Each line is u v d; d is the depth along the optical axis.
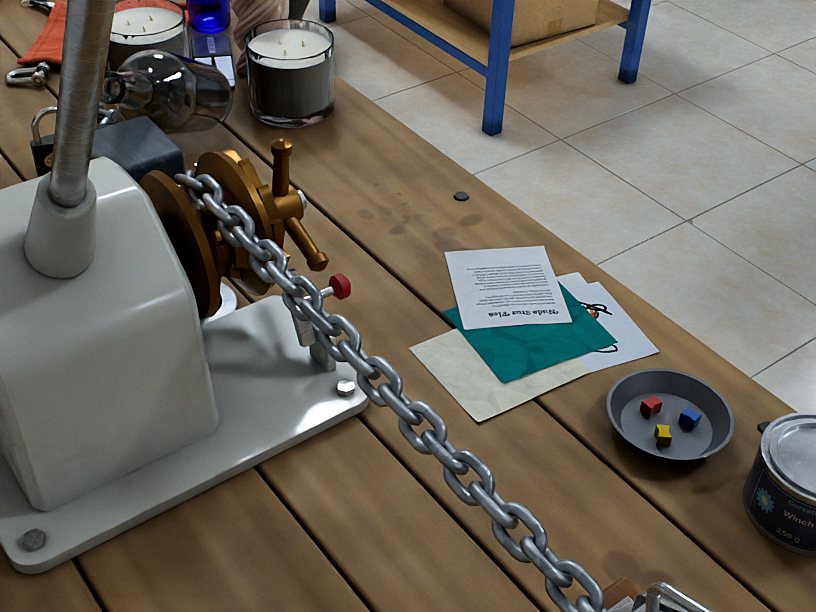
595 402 0.899
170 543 0.776
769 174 2.735
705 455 0.830
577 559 0.776
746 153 2.810
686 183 2.692
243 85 1.295
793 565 0.777
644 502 0.819
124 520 0.776
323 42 1.223
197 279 0.834
